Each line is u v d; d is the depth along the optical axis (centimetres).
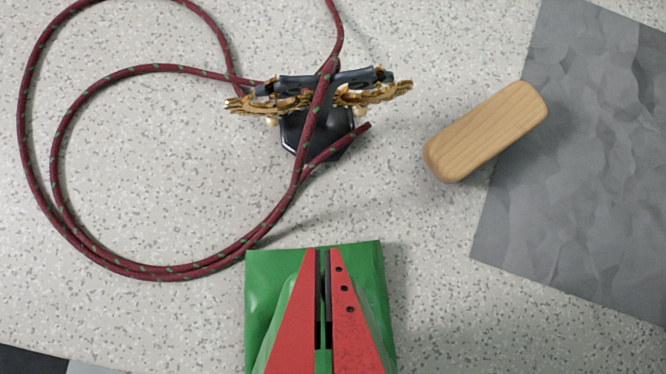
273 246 32.9
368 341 13.2
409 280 33.3
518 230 34.5
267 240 32.9
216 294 32.0
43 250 31.5
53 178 31.8
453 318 33.1
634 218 35.4
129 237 32.1
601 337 33.8
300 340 13.2
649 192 35.9
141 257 32.0
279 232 33.1
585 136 36.1
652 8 38.7
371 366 12.5
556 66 36.9
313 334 13.4
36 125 32.8
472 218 34.4
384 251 33.5
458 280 33.6
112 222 32.2
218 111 34.1
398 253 33.5
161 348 31.2
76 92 33.4
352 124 34.1
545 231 34.6
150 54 34.3
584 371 33.3
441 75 36.0
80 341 30.8
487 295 33.6
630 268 34.7
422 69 35.9
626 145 36.3
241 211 33.1
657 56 37.8
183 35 34.8
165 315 31.5
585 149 35.9
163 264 32.0
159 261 32.0
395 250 33.6
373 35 36.1
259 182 33.5
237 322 31.8
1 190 31.9
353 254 30.3
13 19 33.8
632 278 34.6
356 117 34.9
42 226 31.7
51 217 31.3
